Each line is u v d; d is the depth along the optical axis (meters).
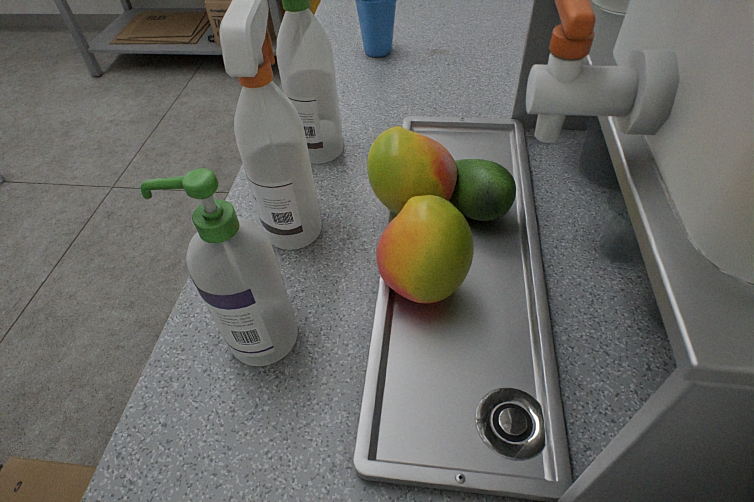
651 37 0.250
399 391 0.434
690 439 0.221
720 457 0.232
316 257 0.552
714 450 0.227
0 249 1.851
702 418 0.205
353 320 0.492
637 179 0.244
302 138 0.474
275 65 2.718
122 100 2.543
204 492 0.390
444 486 0.372
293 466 0.400
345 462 0.400
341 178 0.642
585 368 0.445
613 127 0.275
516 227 0.561
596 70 0.233
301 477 0.394
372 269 0.536
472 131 0.689
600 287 0.505
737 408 0.194
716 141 0.186
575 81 0.232
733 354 0.178
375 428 0.411
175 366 0.467
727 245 0.184
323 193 0.624
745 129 0.169
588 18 0.206
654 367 0.443
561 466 0.373
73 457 1.309
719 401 0.192
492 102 0.746
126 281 1.714
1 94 2.647
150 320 1.598
